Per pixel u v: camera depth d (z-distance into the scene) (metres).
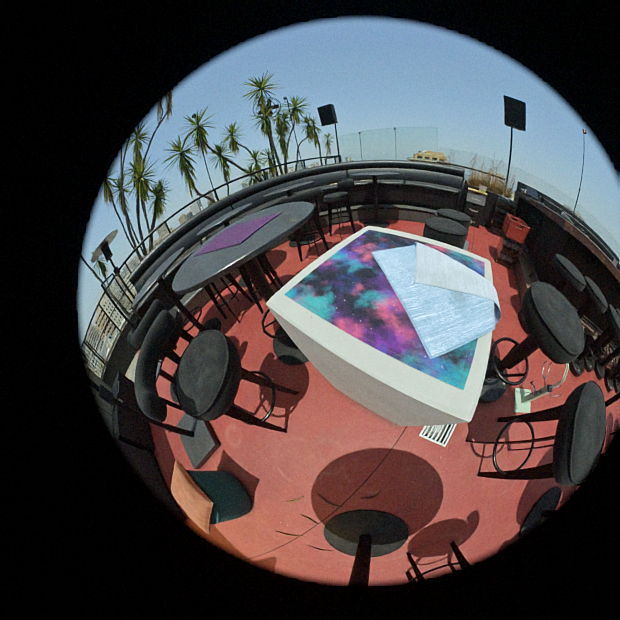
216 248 0.479
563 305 0.343
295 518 0.297
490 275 0.378
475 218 2.631
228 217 1.131
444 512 0.291
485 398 0.749
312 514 0.347
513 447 0.470
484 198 2.224
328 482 0.544
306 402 0.924
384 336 0.283
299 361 1.123
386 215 2.893
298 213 0.582
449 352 0.248
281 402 0.915
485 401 0.739
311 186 2.755
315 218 1.836
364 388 0.364
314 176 2.670
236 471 0.470
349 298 0.351
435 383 0.217
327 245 2.186
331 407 0.903
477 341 0.254
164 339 0.329
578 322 0.265
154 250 1.007
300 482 0.525
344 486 0.528
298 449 0.693
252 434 0.719
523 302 0.474
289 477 0.540
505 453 0.466
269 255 2.360
